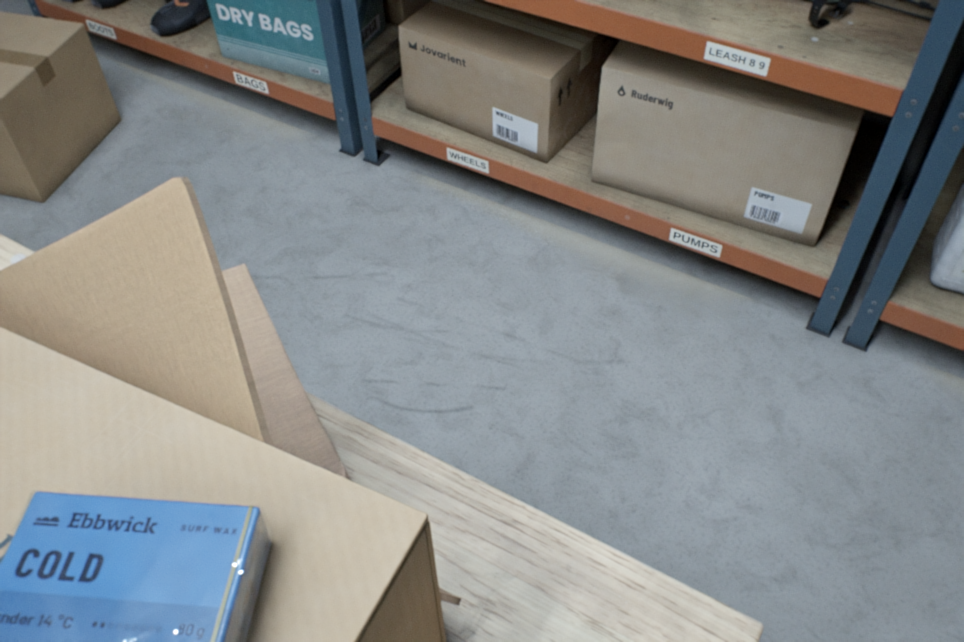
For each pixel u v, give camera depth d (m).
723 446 1.459
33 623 0.271
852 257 1.466
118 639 0.268
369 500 0.328
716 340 1.610
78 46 1.915
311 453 0.520
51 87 1.862
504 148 1.791
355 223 1.845
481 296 1.697
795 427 1.480
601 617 0.454
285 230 1.836
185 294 0.384
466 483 0.509
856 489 1.398
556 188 1.724
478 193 1.899
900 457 1.435
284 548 0.316
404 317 1.667
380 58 2.024
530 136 1.728
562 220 1.835
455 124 1.832
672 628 0.450
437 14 1.764
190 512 0.298
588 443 1.469
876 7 1.381
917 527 1.351
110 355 0.428
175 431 0.351
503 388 1.550
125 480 0.337
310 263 1.769
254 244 1.810
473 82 1.721
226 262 1.778
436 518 0.495
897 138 1.283
